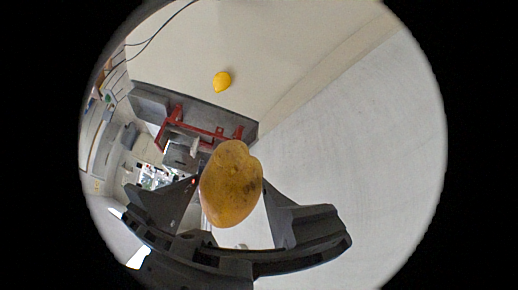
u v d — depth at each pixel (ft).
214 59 0.851
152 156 7.151
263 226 0.970
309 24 0.513
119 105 3.556
